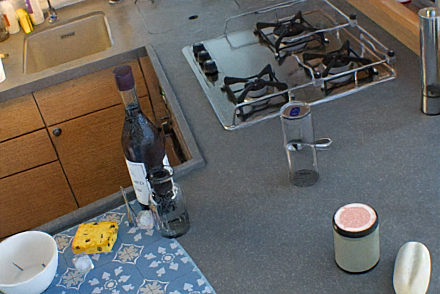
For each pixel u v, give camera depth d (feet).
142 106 6.291
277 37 5.450
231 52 5.483
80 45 7.262
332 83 4.731
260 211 3.734
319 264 3.290
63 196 6.599
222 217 3.757
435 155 3.826
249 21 6.018
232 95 4.780
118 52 5.898
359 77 4.729
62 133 6.205
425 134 4.023
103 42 7.308
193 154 4.268
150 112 6.352
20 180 6.353
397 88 4.545
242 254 3.468
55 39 7.142
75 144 6.311
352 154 4.007
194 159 4.219
